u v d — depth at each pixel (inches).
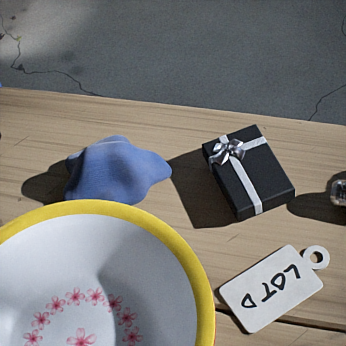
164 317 18.88
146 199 22.30
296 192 21.73
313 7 77.36
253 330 18.87
